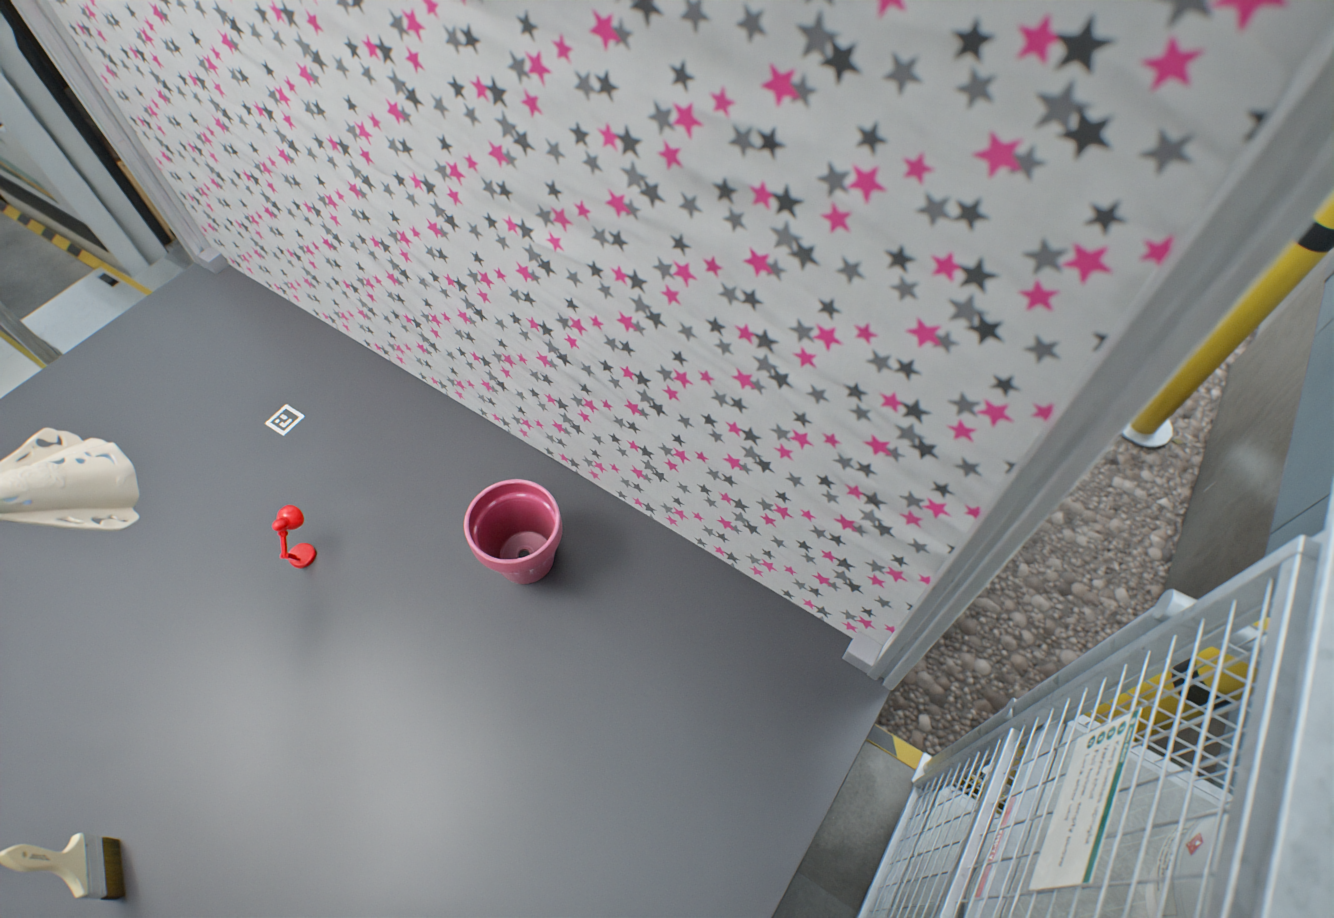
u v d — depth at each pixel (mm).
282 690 1042
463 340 1113
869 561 869
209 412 1334
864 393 666
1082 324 488
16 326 1880
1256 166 337
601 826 926
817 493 831
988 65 409
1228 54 344
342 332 1431
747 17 474
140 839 942
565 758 974
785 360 699
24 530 1212
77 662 1080
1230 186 350
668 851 907
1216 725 1779
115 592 1141
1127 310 460
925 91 440
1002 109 422
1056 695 1023
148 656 1080
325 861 918
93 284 2813
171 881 914
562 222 752
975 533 652
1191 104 367
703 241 649
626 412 966
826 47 457
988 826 1048
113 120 1291
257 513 1208
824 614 1046
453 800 951
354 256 1131
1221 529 2313
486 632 1076
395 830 935
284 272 1383
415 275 1050
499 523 1116
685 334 765
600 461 1131
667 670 1033
